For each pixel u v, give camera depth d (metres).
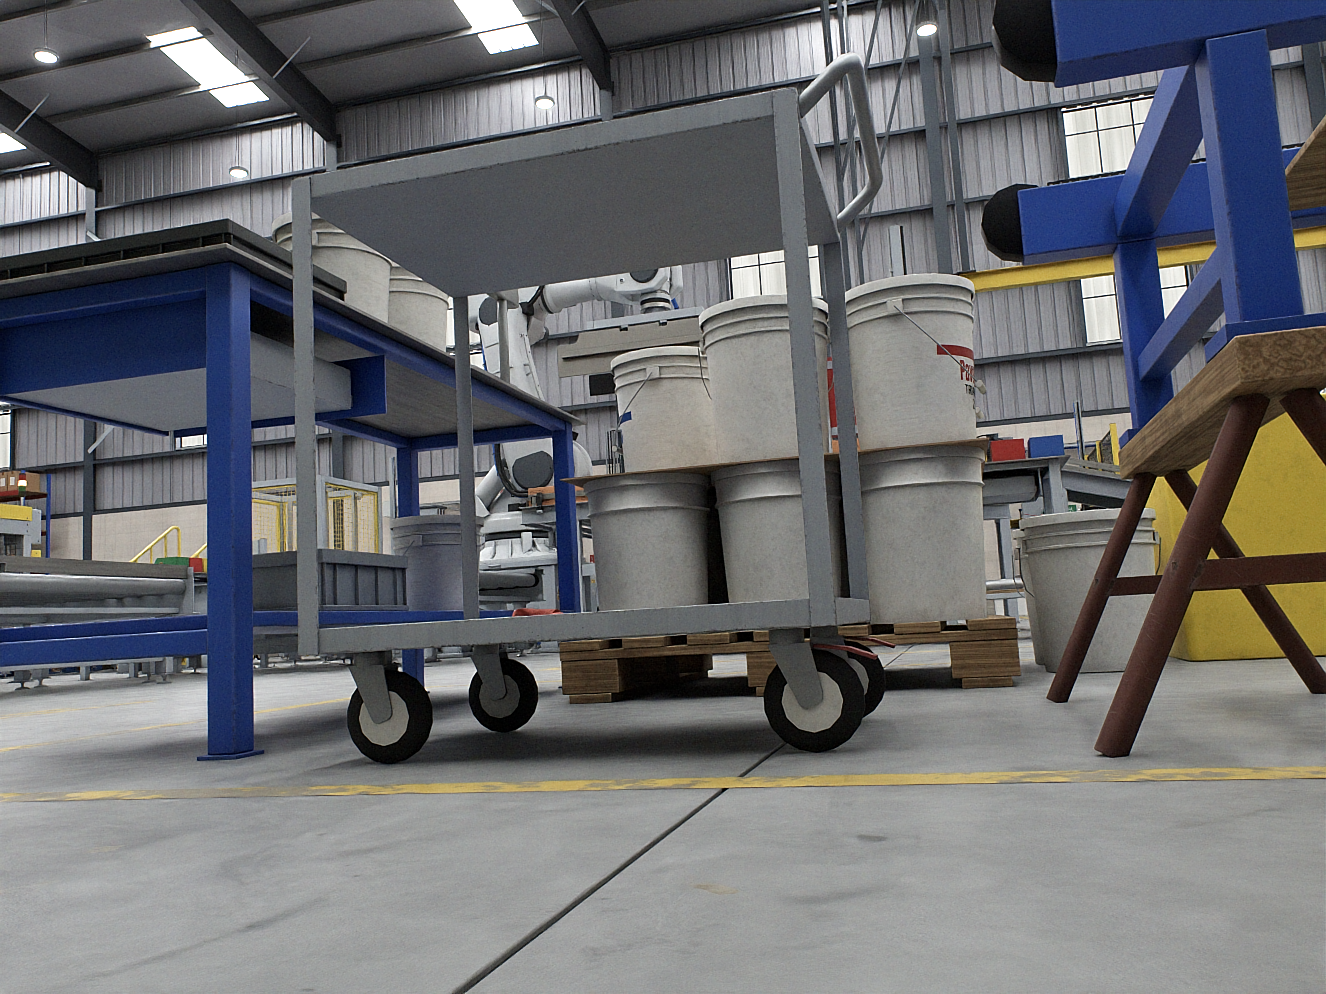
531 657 7.445
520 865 0.769
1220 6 1.170
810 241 1.813
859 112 1.505
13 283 1.803
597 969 0.524
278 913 0.672
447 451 21.146
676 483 2.489
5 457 23.998
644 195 1.579
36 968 0.584
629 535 2.472
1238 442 1.131
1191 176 1.803
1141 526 2.512
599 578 2.545
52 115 22.895
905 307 2.343
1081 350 18.035
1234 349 1.089
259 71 20.161
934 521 2.303
